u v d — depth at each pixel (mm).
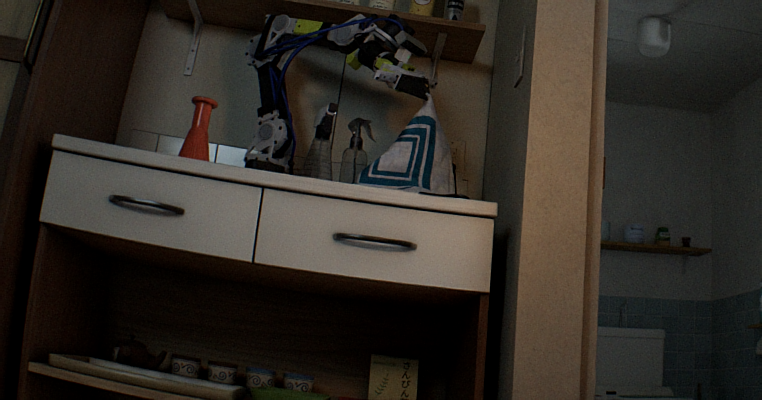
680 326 4086
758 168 3956
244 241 1310
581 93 1543
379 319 1767
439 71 2071
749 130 4127
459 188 1957
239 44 1932
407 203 1419
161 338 1584
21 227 1186
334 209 1384
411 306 1802
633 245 4033
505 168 1690
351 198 1396
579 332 1359
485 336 1393
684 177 4445
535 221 1417
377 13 1844
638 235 4086
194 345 1604
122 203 1260
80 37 1421
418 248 1404
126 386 1153
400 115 1994
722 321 4014
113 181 1269
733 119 4341
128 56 1766
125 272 1613
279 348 1667
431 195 1438
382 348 1742
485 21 2166
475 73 2099
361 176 1509
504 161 1716
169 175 1309
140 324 1579
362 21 1698
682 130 4557
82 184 1246
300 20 1766
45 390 1172
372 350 1733
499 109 1898
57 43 1301
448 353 1779
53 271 1238
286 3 1800
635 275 4138
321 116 1519
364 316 1759
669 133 4525
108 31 1592
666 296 4140
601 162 1541
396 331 1768
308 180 1378
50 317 1218
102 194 1253
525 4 1758
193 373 1495
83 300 1408
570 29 1590
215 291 1670
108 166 1275
